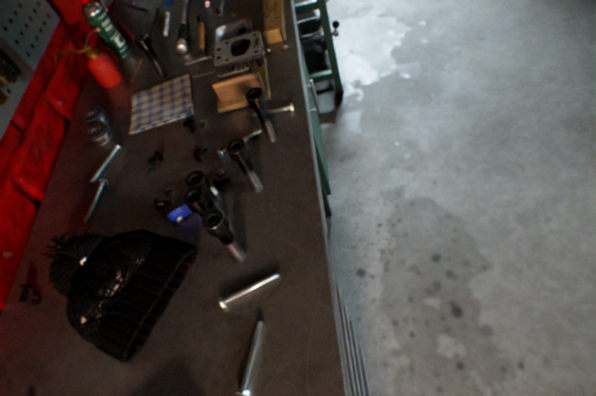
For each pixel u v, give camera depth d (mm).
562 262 1535
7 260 928
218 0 1431
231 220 860
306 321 698
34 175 1059
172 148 1036
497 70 2178
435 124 2062
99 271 786
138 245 812
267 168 922
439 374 1413
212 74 1182
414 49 2430
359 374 961
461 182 1834
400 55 2428
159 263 785
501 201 1736
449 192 1819
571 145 1814
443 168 1899
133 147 1073
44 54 1191
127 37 1427
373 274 1679
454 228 1713
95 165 1067
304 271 753
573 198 1670
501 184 1782
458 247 1661
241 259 793
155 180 983
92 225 944
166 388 687
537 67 2125
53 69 1233
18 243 966
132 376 713
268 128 934
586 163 1747
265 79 1080
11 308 859
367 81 2361
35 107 1126
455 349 1448
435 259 1654
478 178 1826
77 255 812
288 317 710
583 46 2136
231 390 661
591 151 1774
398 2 2742
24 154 1046
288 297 731
